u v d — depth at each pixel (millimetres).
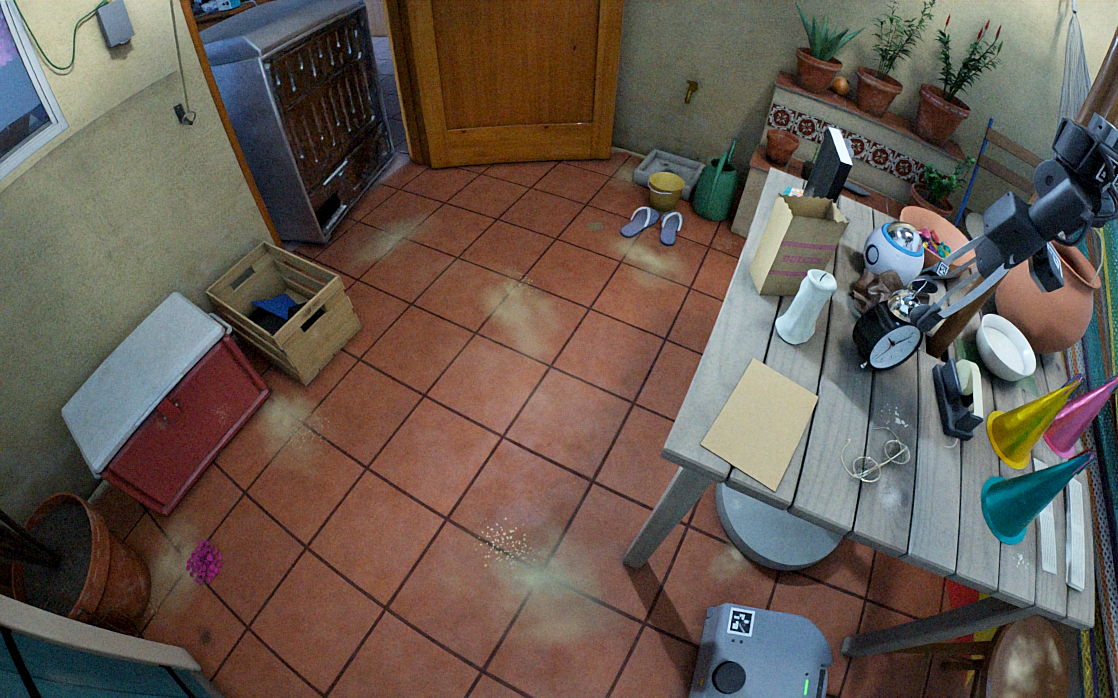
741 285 722
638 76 2071
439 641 1006
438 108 2010
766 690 792
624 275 1789
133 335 1125
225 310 1384
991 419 556
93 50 710
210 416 1207
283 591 1050
